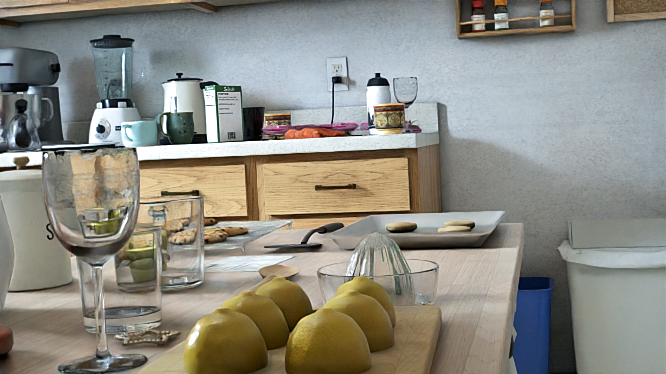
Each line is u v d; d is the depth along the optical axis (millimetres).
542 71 3203
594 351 2942
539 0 3191
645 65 3136
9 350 813
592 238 2961
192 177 2830
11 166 2969
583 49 3172
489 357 728
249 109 2970
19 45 3582
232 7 3406
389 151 2727
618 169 3174
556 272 3235
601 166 3184
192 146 2796
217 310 671
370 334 697
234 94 2887
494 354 736
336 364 628
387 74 3309
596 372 2949
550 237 3232
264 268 1196
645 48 3133
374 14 3305
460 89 3262
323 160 2768
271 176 2781
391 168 2709
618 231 2969
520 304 2980
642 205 3165
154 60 3478
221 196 2816
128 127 2908
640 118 3149
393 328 778
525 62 3213
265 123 3230
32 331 924
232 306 728
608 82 3163
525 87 3218
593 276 2915
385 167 2712
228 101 2867
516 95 3225
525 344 2994
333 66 3338
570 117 3194
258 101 3408
